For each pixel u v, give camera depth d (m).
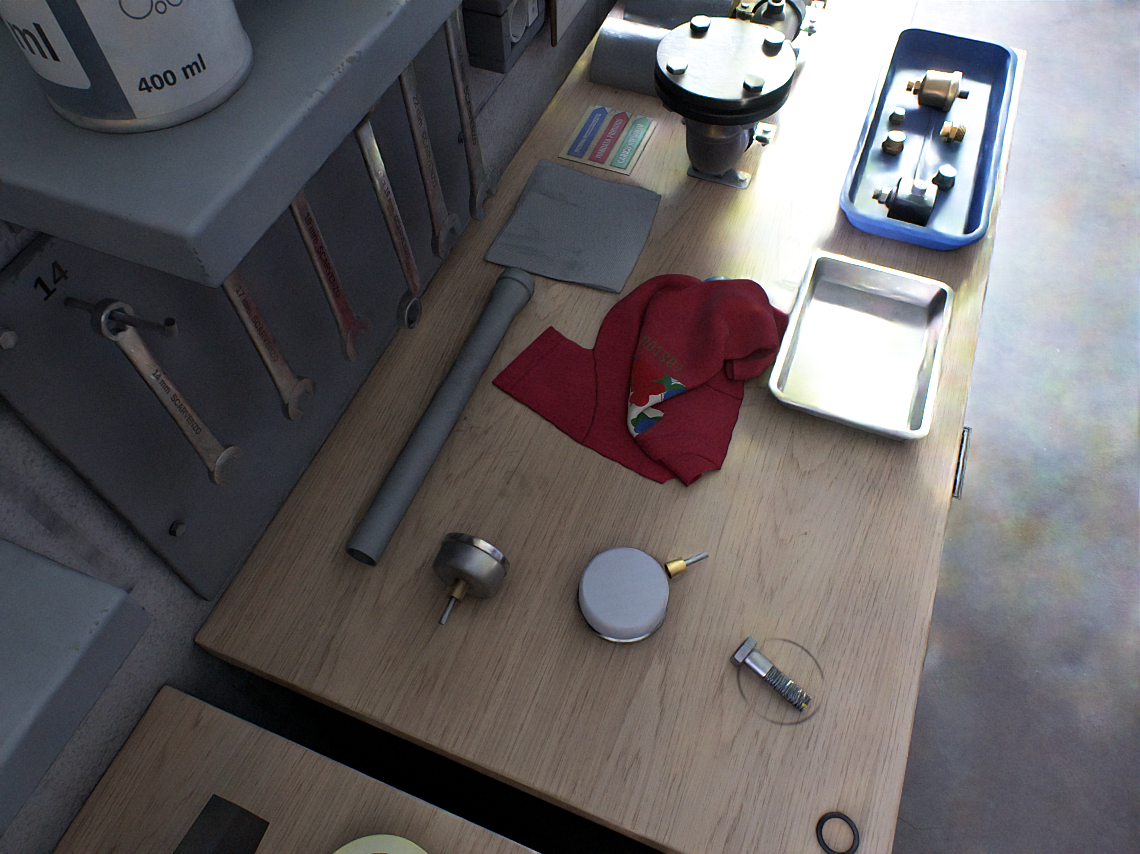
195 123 0.259
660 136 1.099
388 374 0.886
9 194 0.252
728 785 0.659
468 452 0.831
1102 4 2.831
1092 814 1.448
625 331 0.904
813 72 1.174
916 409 0.842
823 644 0.721
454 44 0.739
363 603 0.745
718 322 0.864
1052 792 1.468
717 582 0.753
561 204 1.020
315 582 0.756
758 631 0.728
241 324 0.636
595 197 1.027
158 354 0.562
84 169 0.247
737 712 0.690
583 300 0.941
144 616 0.266
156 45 0.239
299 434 0.768
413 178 0.821
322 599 0.747
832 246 0.985
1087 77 2.607
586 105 1.136
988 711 1.545
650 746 0.676
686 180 1.051
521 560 0.767
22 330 0.456
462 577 0.711
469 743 0.678
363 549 0.740
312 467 0.823
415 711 0.692
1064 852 1.416
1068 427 1.892
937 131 1.096
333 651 0.721
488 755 0.673
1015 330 2.048
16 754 0.232
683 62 0.815
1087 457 1.847
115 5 0.226
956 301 0.937
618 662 0.714
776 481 0.811
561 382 0.875
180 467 0.621
